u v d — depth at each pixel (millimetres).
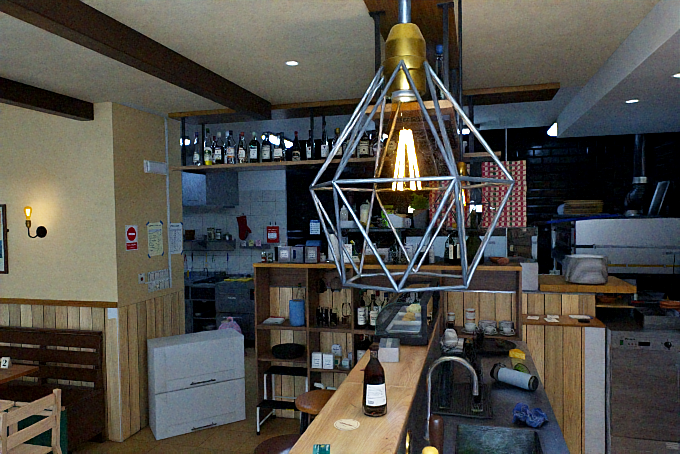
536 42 2706
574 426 3551
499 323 3862
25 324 4235
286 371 4253
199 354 4209
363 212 4428
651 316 3368
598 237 4577
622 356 3338
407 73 428
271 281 4436
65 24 2010
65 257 4101
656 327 3361
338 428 1681
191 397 4175
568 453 1934
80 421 3786
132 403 4146
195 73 2950
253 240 7400
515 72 3287
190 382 4168
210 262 7612
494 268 3655
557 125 4835
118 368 4004
